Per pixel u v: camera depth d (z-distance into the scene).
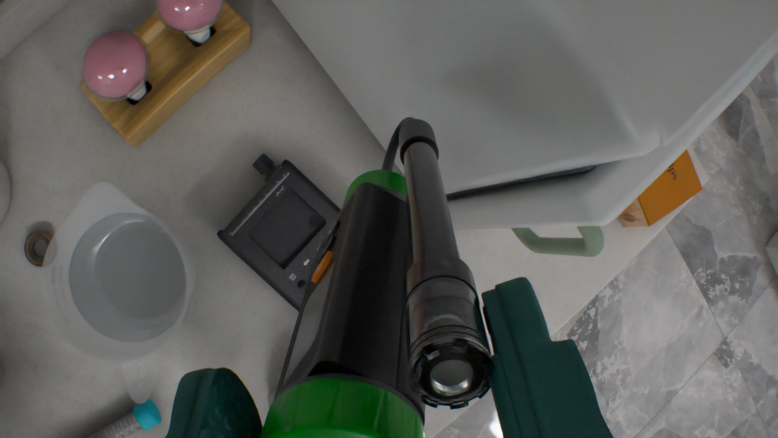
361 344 0.146
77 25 0.466
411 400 0.141
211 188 0.491
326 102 0.510
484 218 0.403
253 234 0.474
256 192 0.498
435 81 0.322
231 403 0.137
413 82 0.349
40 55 0.459
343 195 0.513
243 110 0.496
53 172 0.463
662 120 0.204
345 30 0.385
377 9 0.319
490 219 0.394
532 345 0.108
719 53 0.211
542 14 0.203
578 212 0.280
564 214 0.295
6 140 0.453
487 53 0.254
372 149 0.518
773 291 1.698
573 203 0.279
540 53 0.219
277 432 0.126
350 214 0.198
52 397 0.460
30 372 0.456
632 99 0.202
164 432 0.480
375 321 0.155
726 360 1.653
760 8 0.217
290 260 0.477
